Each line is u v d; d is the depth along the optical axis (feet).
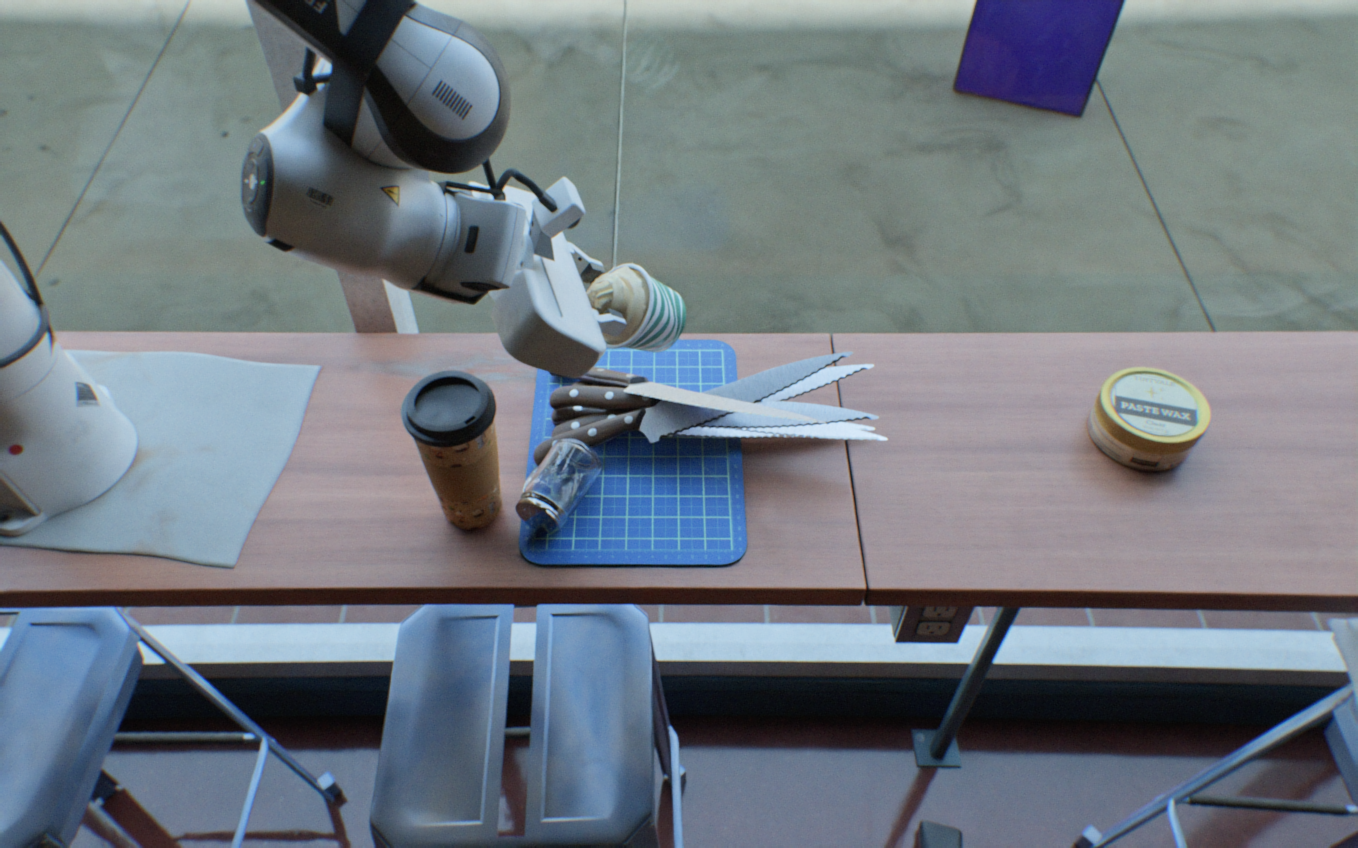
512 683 6.353
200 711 6.609
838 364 3.816
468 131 2.303
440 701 4.081
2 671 4.181
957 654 6.205
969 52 10.716
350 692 6.427
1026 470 3.500
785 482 3.472
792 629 6.311
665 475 3.480
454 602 3.282
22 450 3.222
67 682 4.155
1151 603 3.248
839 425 3.427
